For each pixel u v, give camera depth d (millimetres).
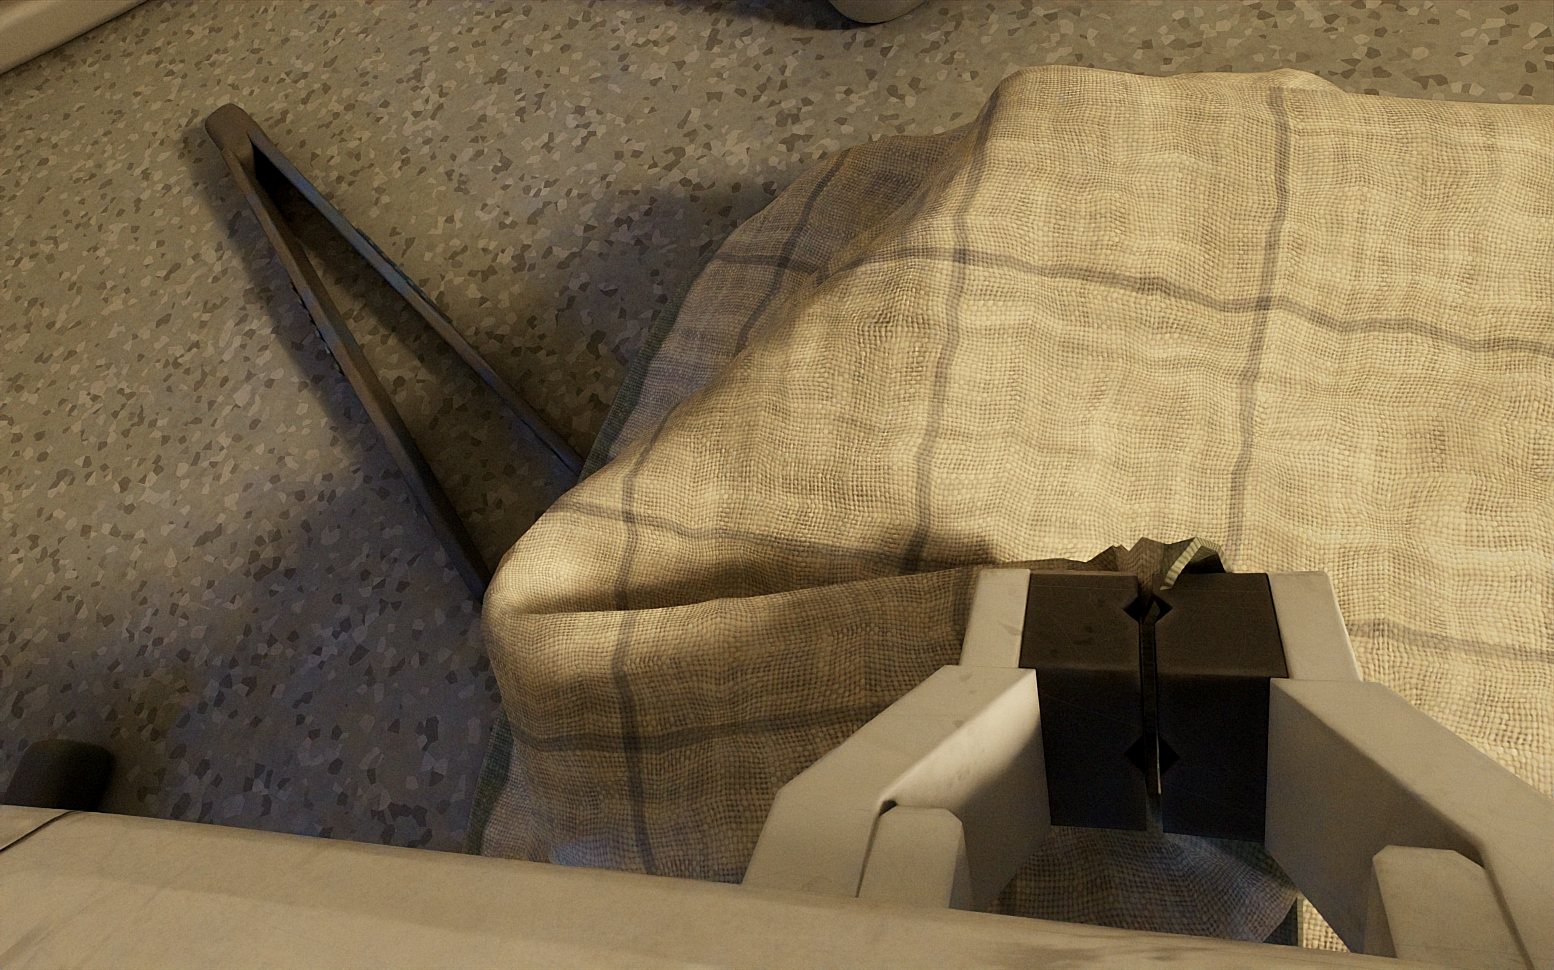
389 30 240
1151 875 98
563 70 220
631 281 192
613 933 56
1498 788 63
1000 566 108
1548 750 105
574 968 54
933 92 193
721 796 102
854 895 64
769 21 212
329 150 228
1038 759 86
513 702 114
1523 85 165
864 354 117
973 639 87
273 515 189
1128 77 129
